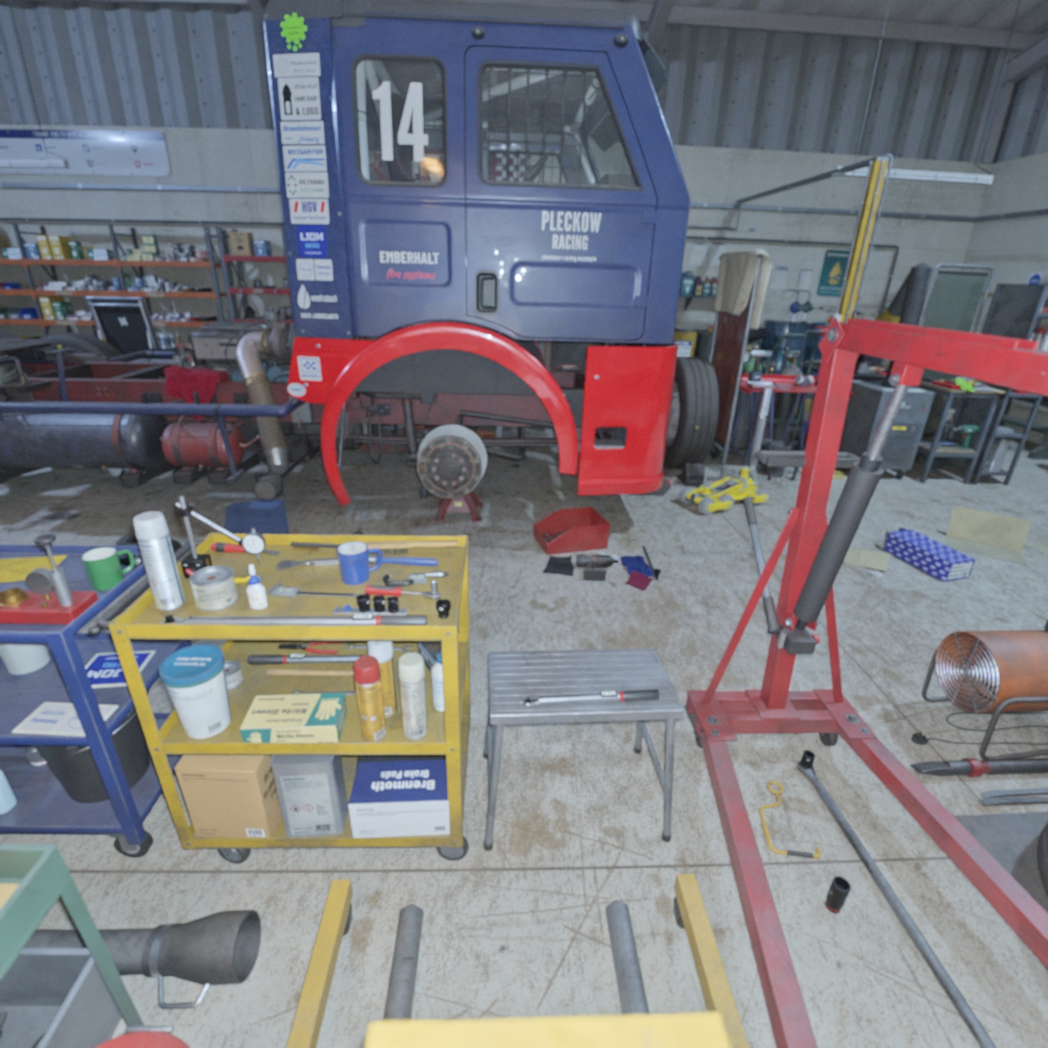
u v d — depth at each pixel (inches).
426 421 158.23
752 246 300.26
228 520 154.42
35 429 135.59
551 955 58.20
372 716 57.35
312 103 106.81
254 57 260.46
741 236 298.17
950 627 117.02
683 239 116.70
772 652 80.83
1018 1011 54.05
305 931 59.57
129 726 65.27
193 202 282.43
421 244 115.59
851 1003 54.66
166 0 243.88
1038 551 152.59
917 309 189.40
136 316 234.10
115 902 61.47
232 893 62.96
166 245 289.74
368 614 53.15
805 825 73.12
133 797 66.49
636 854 68.90
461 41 103.60
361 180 110.25
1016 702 78.65
